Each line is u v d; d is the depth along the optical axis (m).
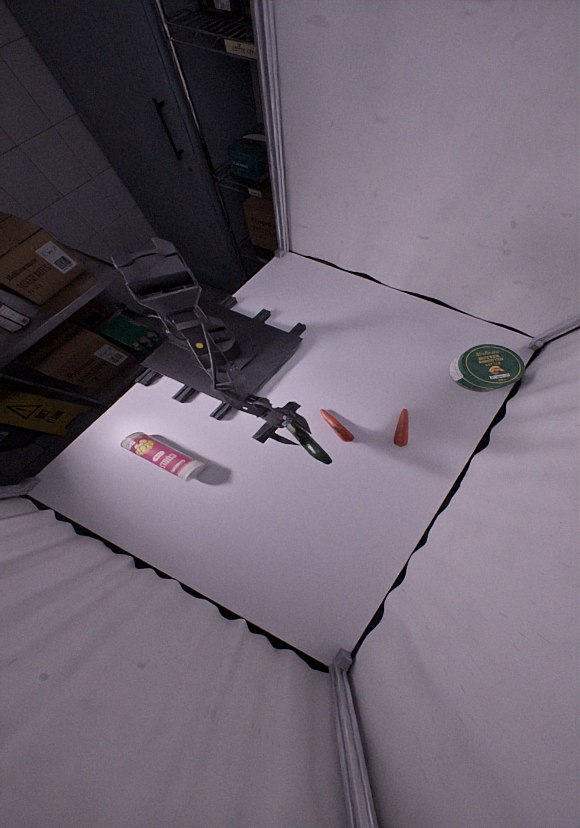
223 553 0.676
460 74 0.443
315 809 0.359
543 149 0.482
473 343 0.867
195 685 0.447
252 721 0.426
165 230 1.569
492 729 0.315
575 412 0.545
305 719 0.472
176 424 0.782
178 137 0.975
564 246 0.598
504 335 0.876
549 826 0.236
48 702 0.331
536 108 0.438
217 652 0.527
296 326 0.853
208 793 0.325
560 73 0.398
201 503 0.714
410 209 0.675
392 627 0.578
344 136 0.595
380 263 0.877
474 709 0.343
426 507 0.710
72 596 0.493
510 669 0.342
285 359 0.849
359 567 0.666
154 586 0.619
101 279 1.059
